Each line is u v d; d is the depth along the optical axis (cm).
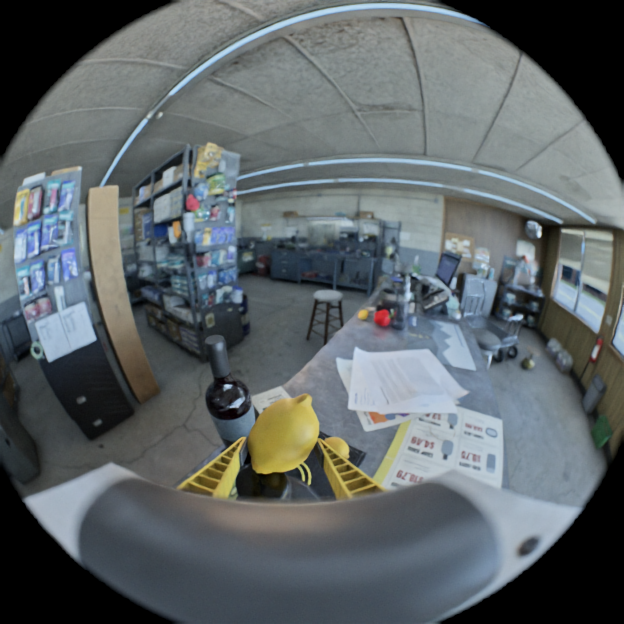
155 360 225.1
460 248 398.1
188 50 31.6
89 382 98.6
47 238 53.0
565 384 133.1
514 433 110.6
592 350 96.8
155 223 203.1
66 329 78.4
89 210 89.3
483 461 31.1
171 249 247.1
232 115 127.6
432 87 64.0
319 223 553.5
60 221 58.7
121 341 136.9
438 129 120.4
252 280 608.7
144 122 85.4
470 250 386.4
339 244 523.4
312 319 281.3
